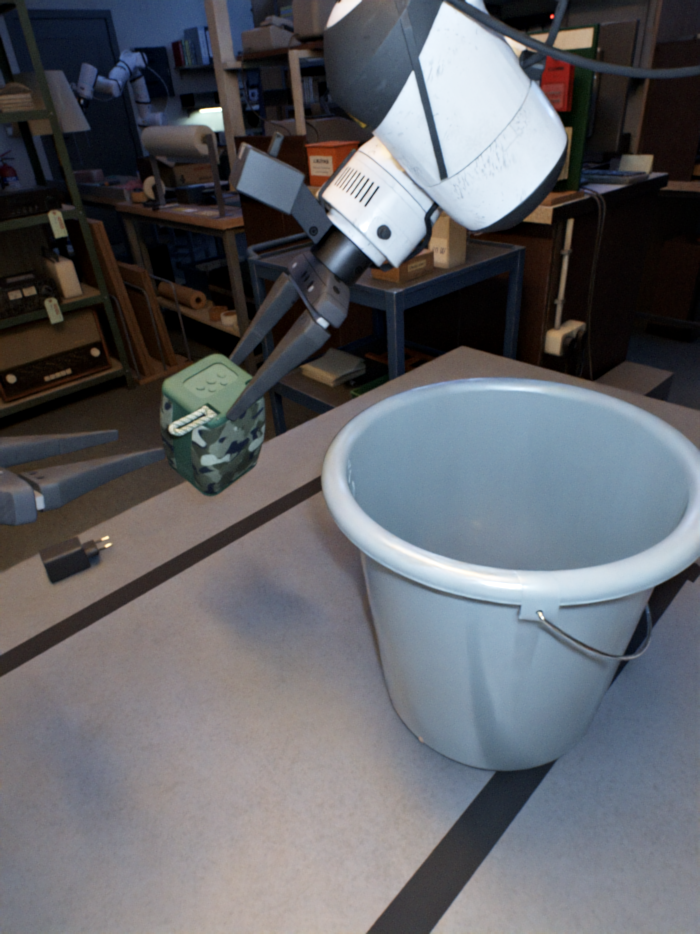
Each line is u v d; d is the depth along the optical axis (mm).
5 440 468
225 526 836
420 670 455
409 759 527
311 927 424
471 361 1264
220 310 3134
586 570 335
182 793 515
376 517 549
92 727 577
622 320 1949
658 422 468
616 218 1671
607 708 555
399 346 1295
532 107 364
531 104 363
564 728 468
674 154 2610
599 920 415
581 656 403
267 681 609
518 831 469
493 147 365
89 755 552
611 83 1475
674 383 2657
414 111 351
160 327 3044
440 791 501
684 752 513
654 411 1026
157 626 684
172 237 5033
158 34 5864
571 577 331
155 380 3108
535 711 439
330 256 489
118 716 585
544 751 484
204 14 6078
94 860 473
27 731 578
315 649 639
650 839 457
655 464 466
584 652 400
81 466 424
